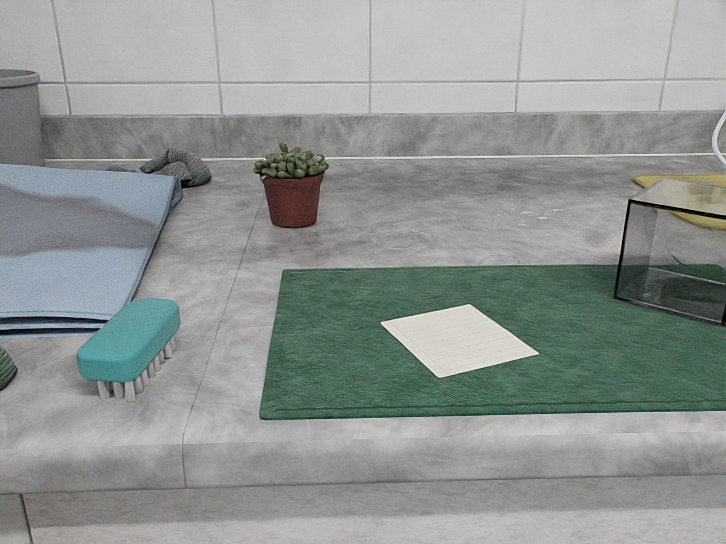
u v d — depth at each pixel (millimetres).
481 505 410
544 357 435
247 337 464
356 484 401
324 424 371
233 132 935
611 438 370
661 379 411
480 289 533
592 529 421
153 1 881
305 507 406
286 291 530
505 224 689
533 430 370
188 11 887
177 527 407
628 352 441
